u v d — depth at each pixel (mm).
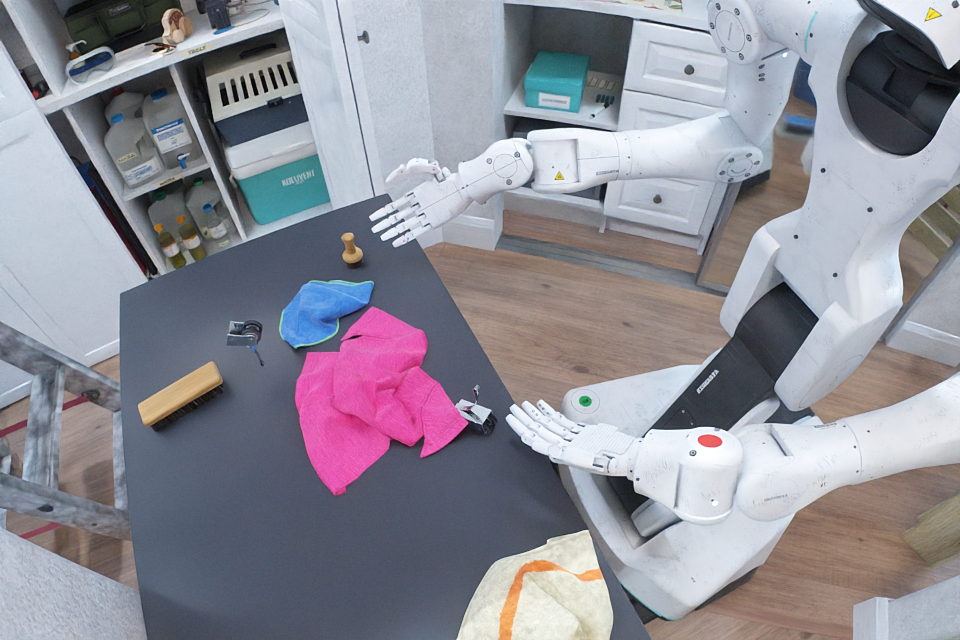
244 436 785
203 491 736
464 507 713
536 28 1825
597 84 1837
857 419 529
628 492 1010
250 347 815
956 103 323
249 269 990
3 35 1263
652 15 1269
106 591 674
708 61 1329
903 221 475
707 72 1356
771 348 722
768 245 646
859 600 1226
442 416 770
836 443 519
